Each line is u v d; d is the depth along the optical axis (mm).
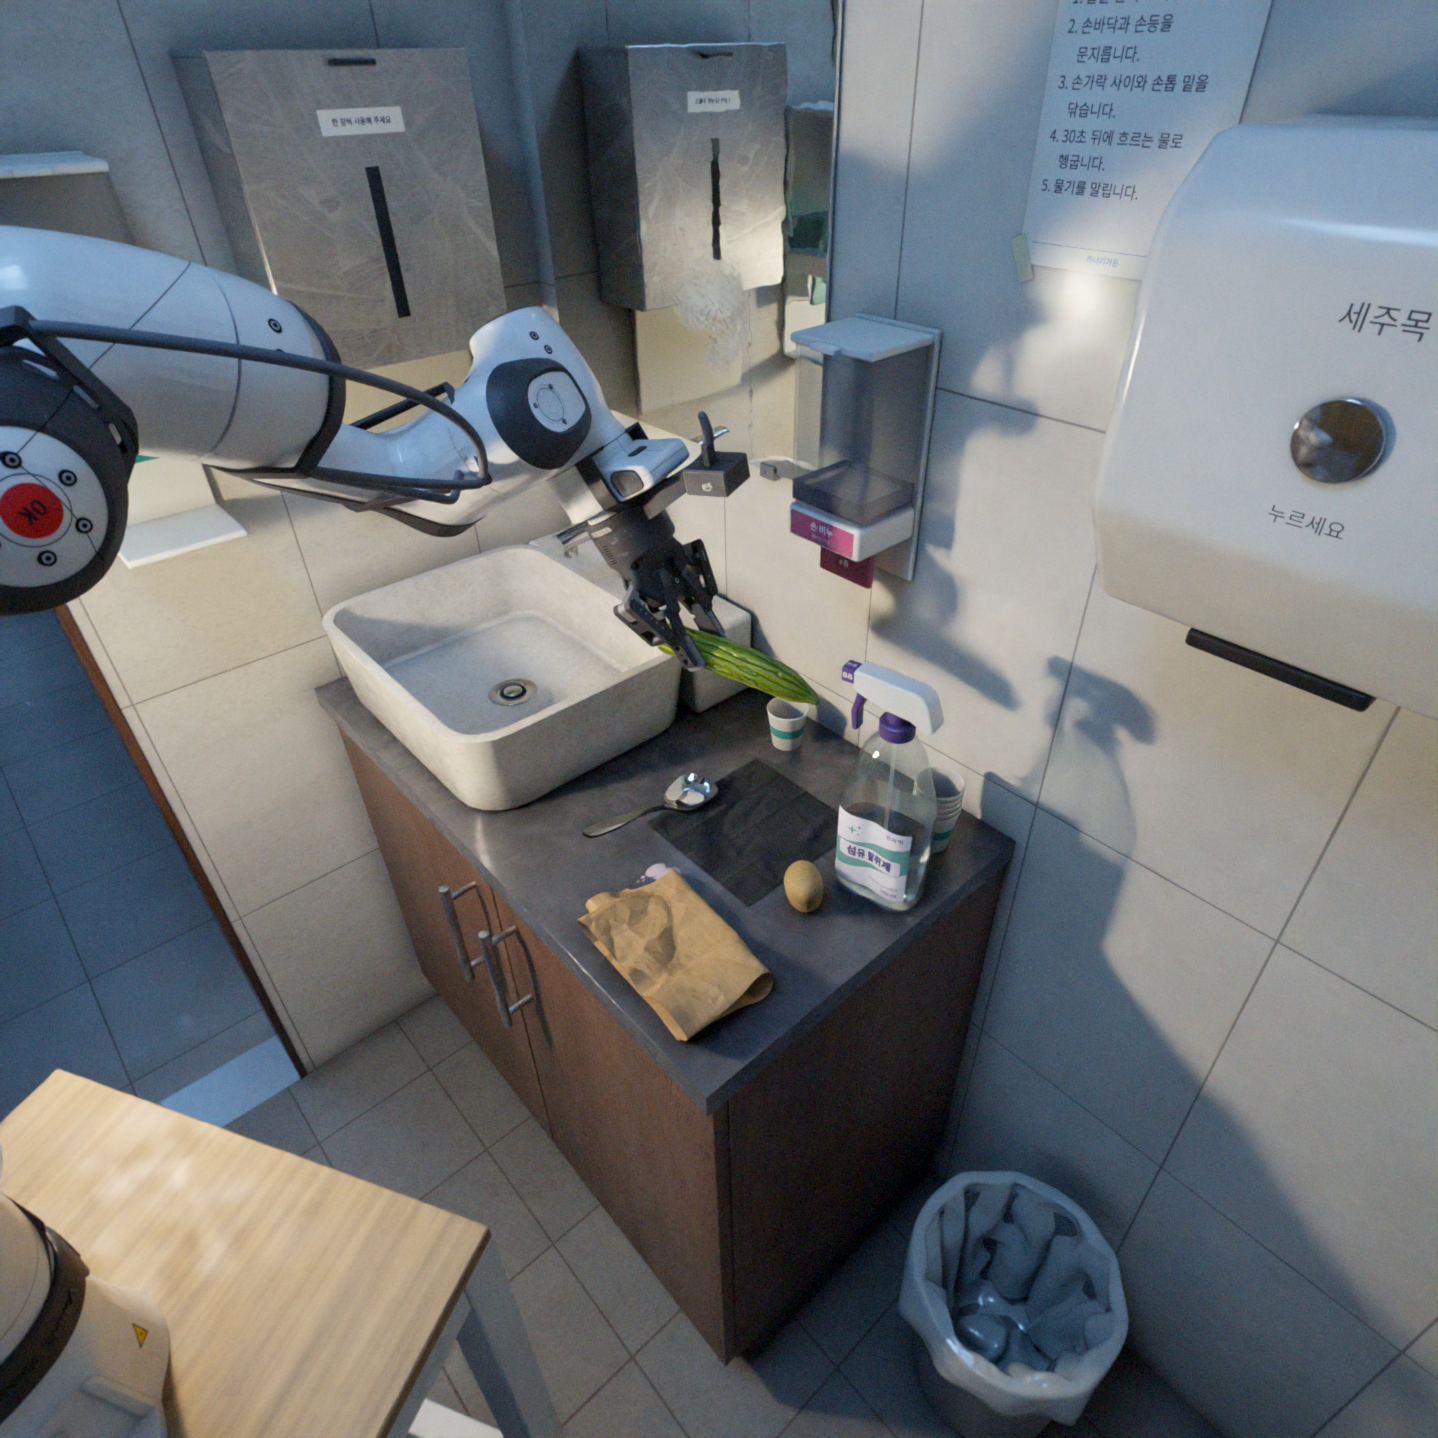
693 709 1222
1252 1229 1000
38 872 2034
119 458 434
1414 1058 778
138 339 431
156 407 483
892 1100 1149
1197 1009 930
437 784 1114
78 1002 1754
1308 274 472
